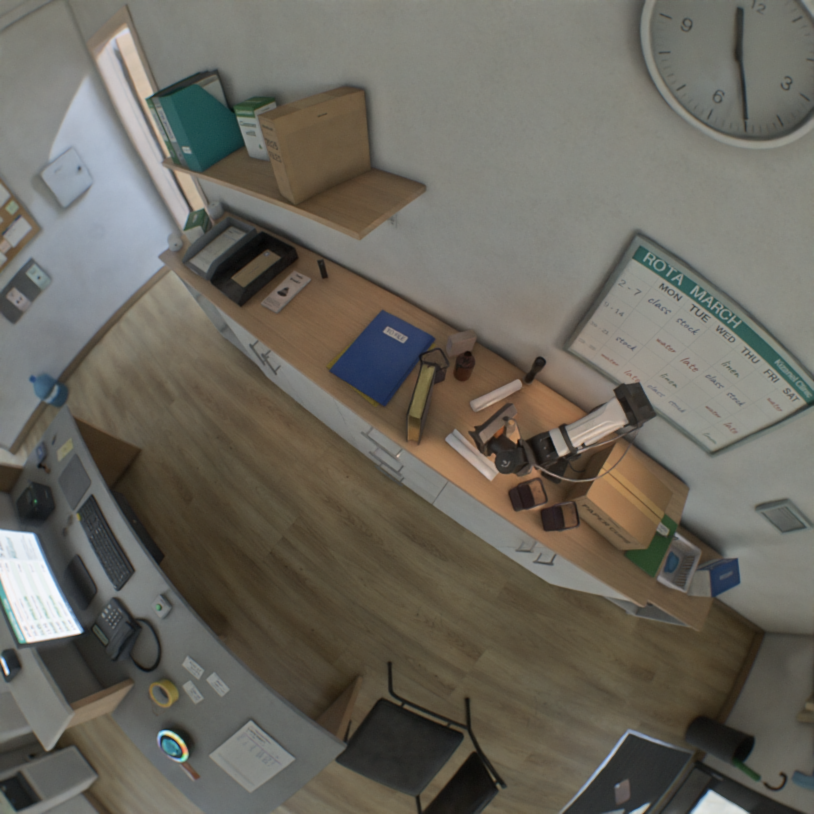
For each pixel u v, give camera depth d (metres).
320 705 1.299
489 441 0.825
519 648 1.431
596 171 0.493
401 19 0.422
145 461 1.891
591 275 0.688
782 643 0.935
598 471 0.834
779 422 0.508
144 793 0.799
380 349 1.158
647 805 0.751
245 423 2.013
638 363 0.763
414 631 1.499
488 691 1.330
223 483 1.844
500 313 1.007
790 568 0.716
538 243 0.721
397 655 1.441
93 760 0.828
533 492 0.929
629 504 0.778
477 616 1.525
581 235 0.627
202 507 1.776
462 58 0.449
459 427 1.046
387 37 0.472
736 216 0.356
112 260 2.105
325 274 1.306
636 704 1.177
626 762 0.982
